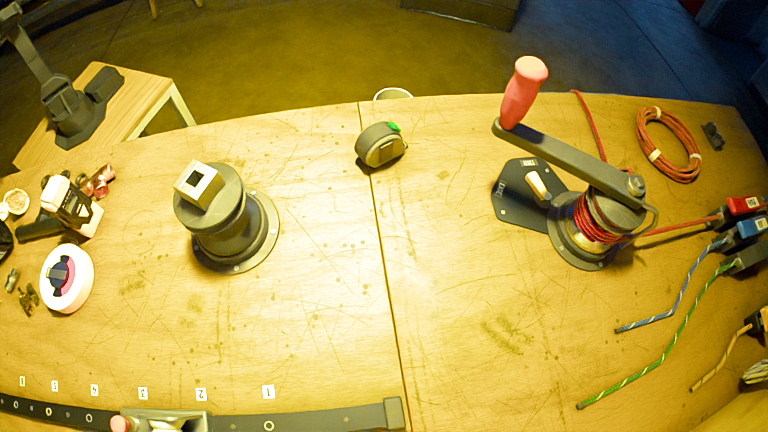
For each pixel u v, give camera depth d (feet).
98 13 7.760
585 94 2.275
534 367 1.497
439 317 1.595
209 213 1.348
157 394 1.368
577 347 1.535
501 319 1.595
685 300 1.631
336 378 1.465
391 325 1.575
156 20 7.269
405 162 1.944
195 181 1.351
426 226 1.786
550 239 1.769
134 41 6.914
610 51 7.222
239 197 1.401
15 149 5.526
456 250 1.737
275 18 7.080
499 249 1.745
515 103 1.293
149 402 1.346
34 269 1.568
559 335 1.562
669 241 1.794
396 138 1.778
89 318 1.488
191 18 7.205
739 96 7.315
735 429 0.988
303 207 1.809
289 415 1.333
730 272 1.681
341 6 7.295
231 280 1.632
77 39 7.212
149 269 1.629
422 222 1.795
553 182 1.916
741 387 1.368
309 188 1.857
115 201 1.788
